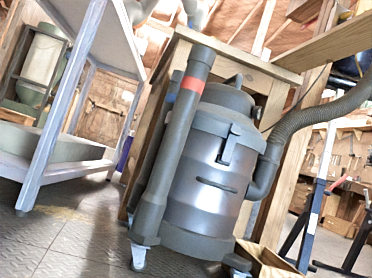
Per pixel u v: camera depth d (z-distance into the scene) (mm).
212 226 884
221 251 890
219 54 1308
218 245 881
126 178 2237
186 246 847
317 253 2195
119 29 1356
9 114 3032
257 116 968
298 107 1365
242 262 873
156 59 7687
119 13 1209
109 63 2237
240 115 945
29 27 3310
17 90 3375
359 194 5166
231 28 6071
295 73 1333
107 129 8333
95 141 8267
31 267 671
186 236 851
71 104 4321
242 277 888
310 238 1264
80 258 800
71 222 1062
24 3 3180
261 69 1317
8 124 1170
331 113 1101
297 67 1265
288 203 1334
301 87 1400
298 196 5785
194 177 881
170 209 887
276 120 1361
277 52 6386
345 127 5699
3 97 3276
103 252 891
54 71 3363
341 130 6001
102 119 8306
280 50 6301
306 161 6851
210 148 884
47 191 1375
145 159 1146
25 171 970
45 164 982
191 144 900
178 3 5617
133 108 2289
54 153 1228
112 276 759
